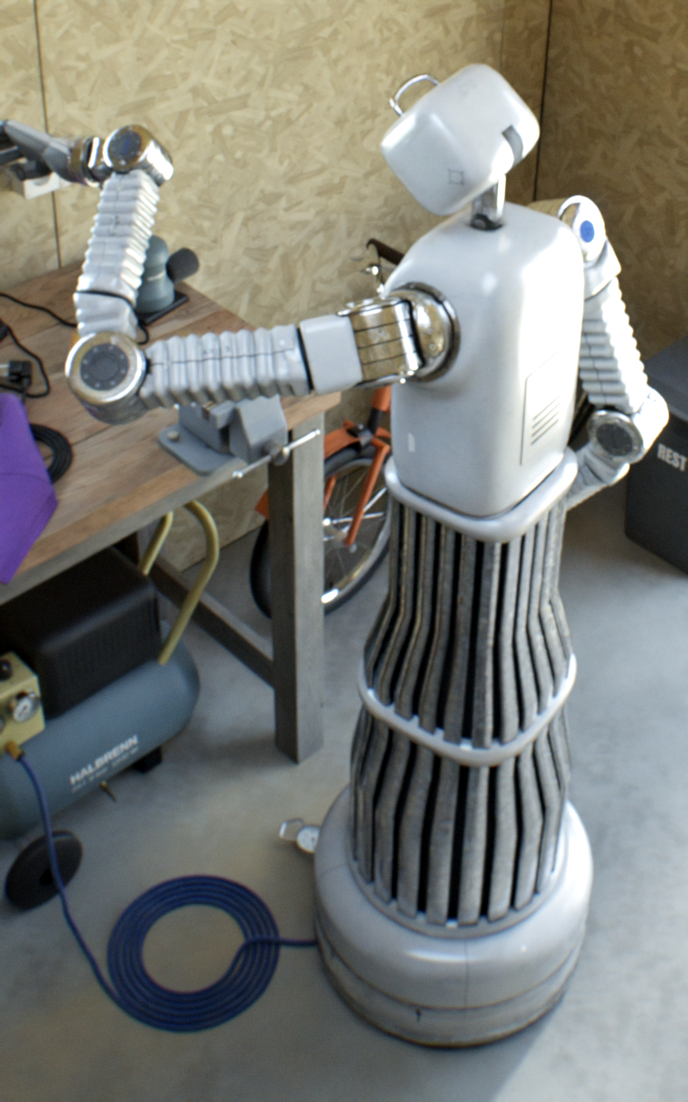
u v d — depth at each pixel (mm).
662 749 2818
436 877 2103
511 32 3356
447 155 1633
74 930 2332
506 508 1836
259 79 2811
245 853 2551
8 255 2514
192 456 2123
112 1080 2159
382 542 3146
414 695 2009
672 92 3259
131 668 2490
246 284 3003
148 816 2608
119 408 1619
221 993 2305
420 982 2142
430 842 2100
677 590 3227
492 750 1986
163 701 2542
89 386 1605
